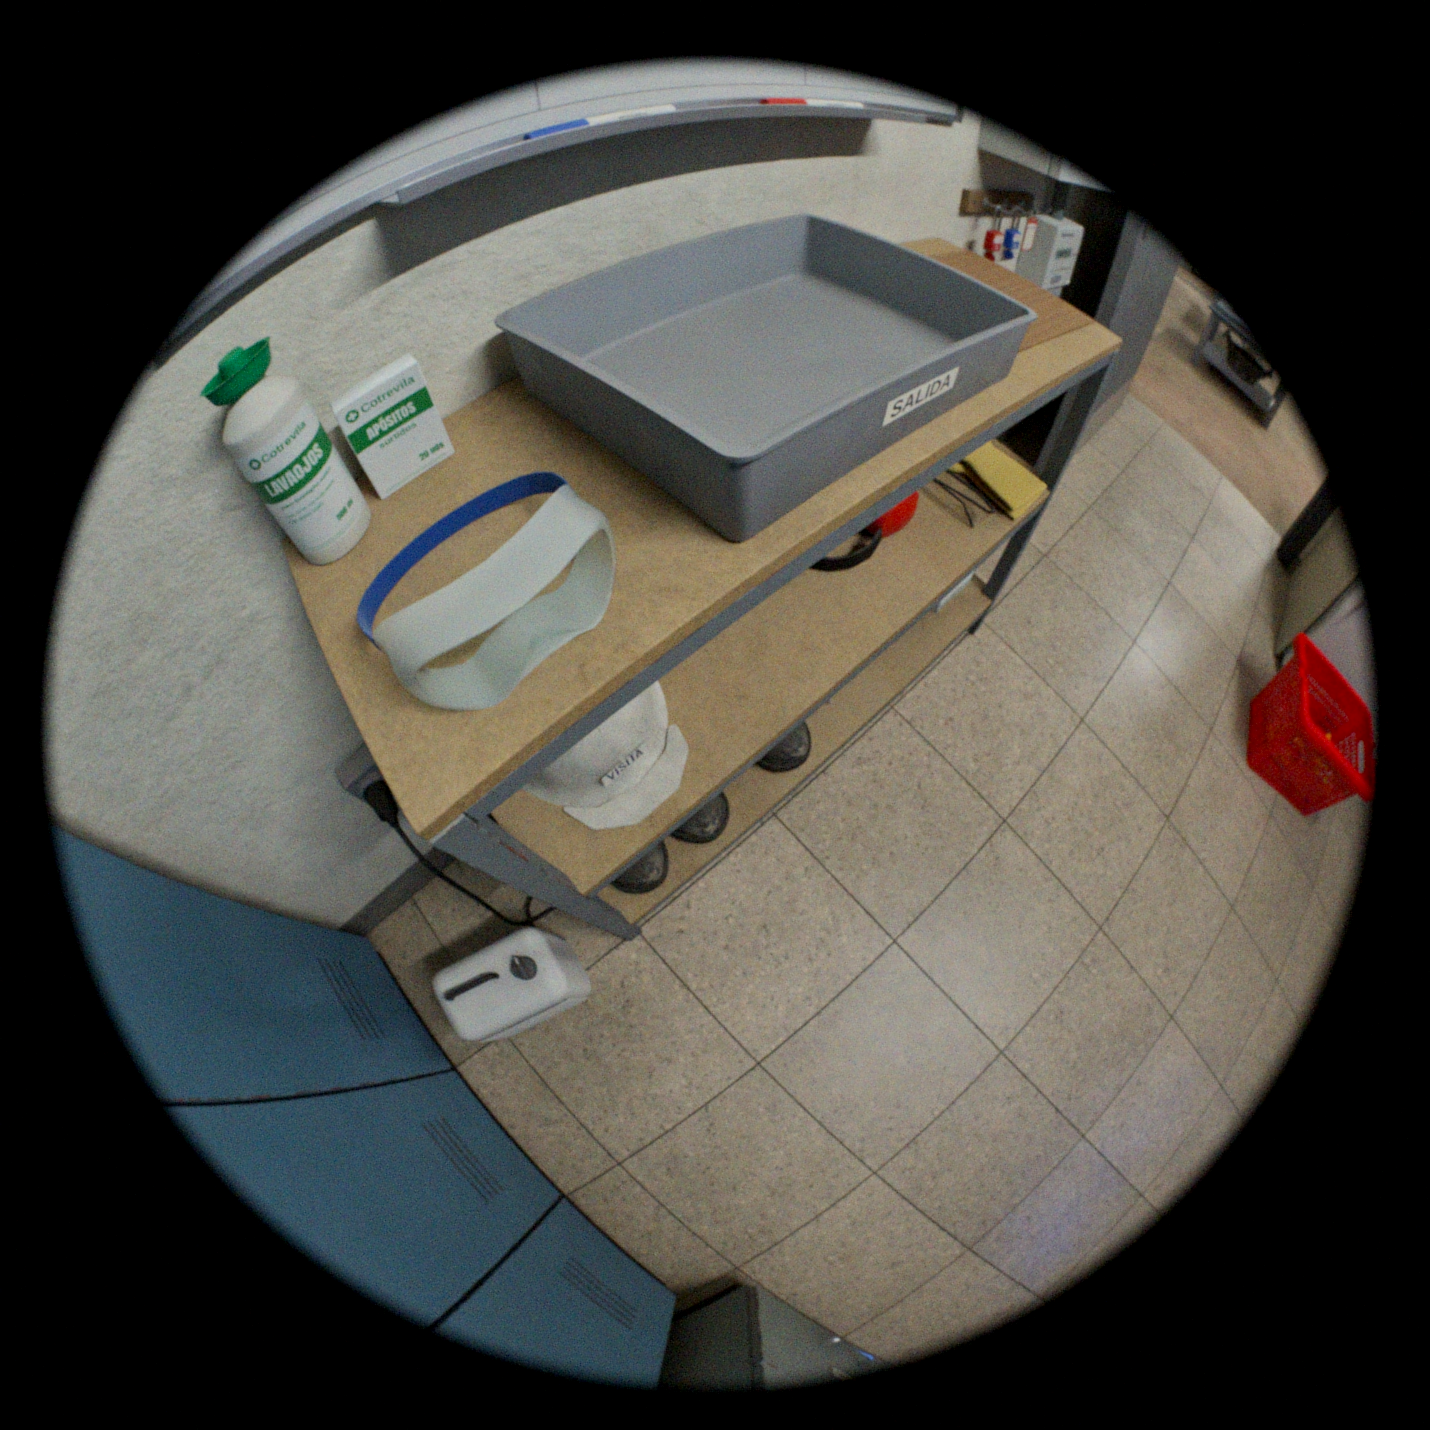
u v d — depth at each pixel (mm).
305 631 536
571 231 401
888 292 516
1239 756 1156
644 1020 1019
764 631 766
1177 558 1415
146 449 258
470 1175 636
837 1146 904
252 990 529
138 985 323
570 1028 1013
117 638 333
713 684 739
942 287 461
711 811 969
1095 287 1153
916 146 480
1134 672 1262
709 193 440
